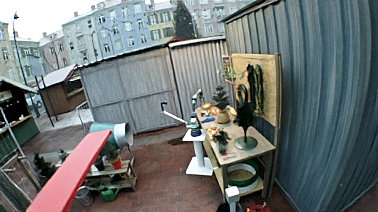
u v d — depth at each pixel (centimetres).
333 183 91.1
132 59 369.9
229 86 416.5
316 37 92.1
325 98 98.7
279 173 180.7
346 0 58.8
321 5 78.7
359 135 70.7
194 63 388.2
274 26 138.2
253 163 193.9
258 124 229.7
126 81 385.4
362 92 64.0
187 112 423.6
